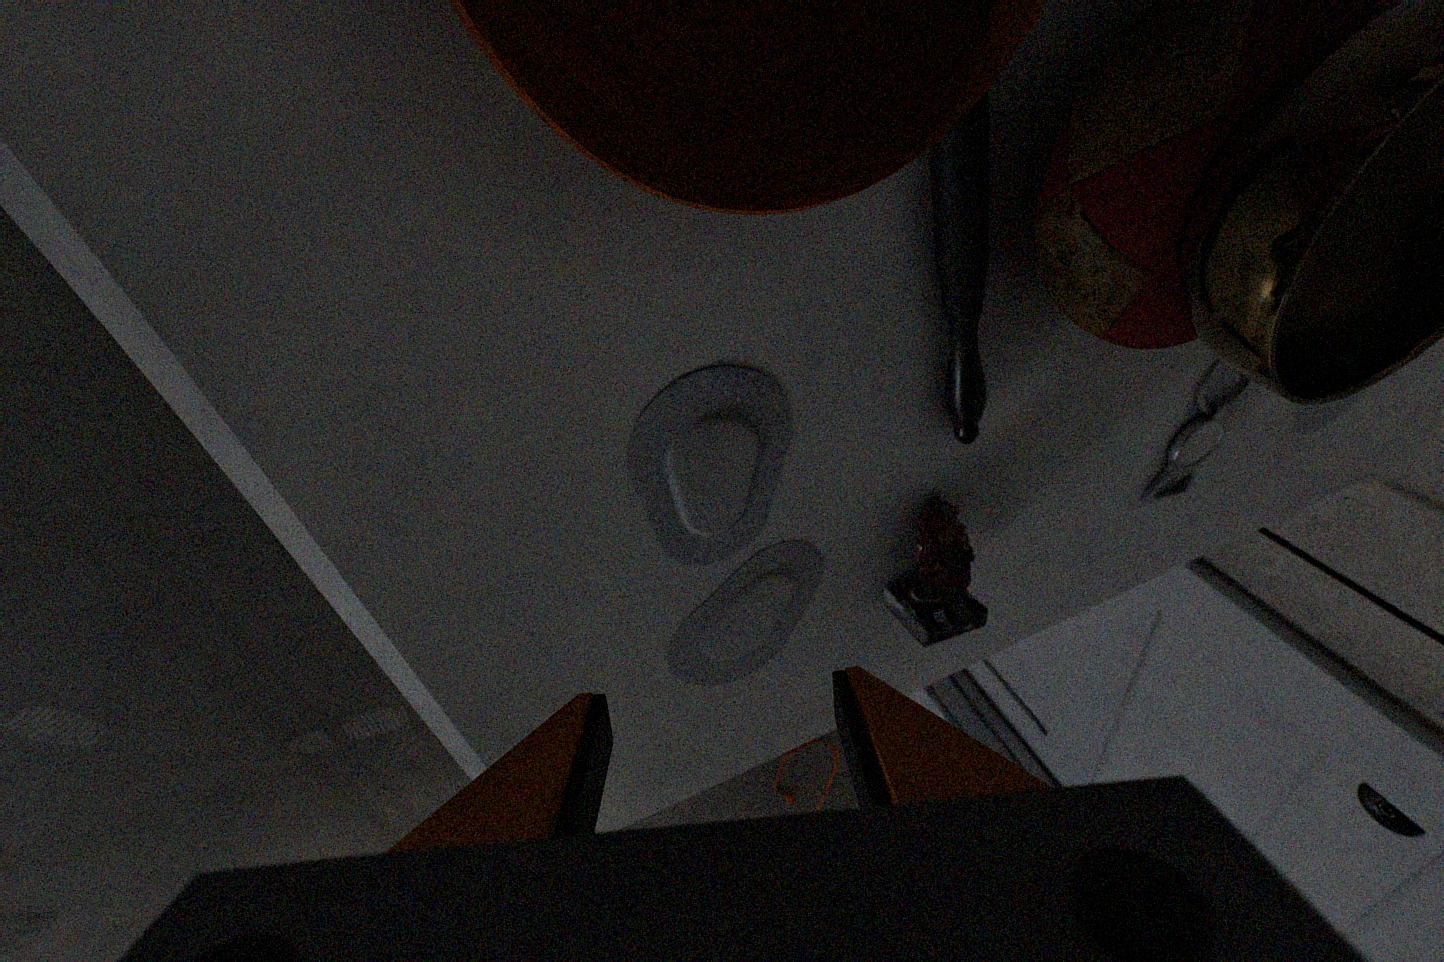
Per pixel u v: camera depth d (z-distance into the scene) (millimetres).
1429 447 558
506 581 231
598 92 133
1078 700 1319
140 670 1154
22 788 1201
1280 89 155
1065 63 200
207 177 143
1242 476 382
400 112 149
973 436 258
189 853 1430
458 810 78
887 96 147
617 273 186
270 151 144
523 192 166
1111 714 1236
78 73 128
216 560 1094
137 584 1070
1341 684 677
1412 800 655
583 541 234
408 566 214
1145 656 1117
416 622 227
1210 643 811
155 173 140
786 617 298
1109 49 184
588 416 208
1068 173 185
